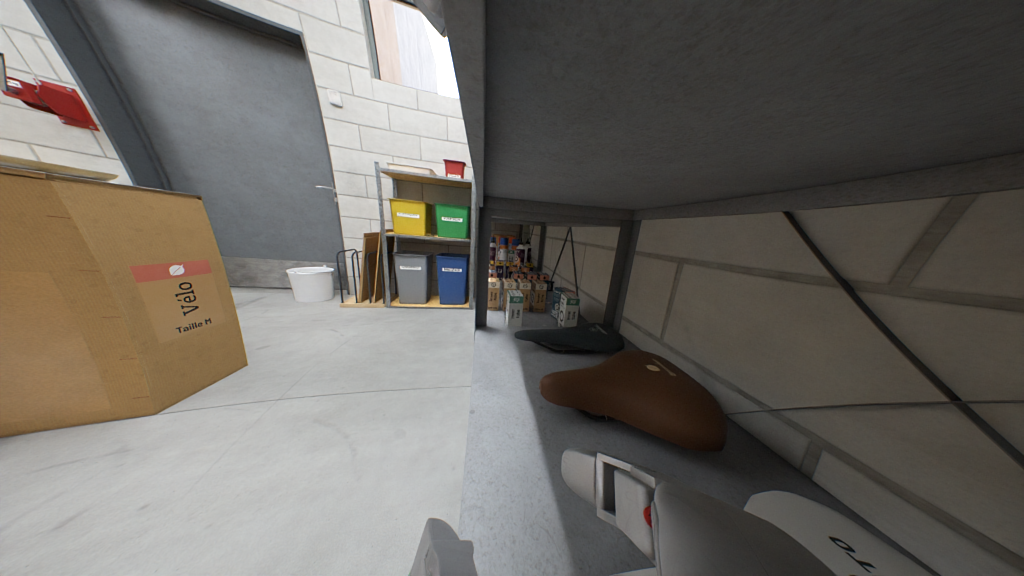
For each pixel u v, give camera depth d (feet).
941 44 0.384
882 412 0.993
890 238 0.982
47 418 3.411
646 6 0.288
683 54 0.351
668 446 1.180
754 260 1.325
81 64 6.684
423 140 7.598
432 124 7.531
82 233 2.999
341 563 2.145
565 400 1.209
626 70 0.379
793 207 1.168
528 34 0.326
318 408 3.572
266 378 4.164
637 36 0.323
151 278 3.386
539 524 0.837
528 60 0.369
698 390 1.196
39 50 6.513
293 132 7.559
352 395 3.826
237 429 3.280
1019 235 0.834
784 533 0.245
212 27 6.961
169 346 3.567
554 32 0.321
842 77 0.421
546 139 0.656
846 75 0.417
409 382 4.176
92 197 3.054
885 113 0.539
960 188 0.874
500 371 1.627
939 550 0.947
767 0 0.292
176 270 3.573
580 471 0.473
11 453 3.221
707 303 1.553
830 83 0.431
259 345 5.102
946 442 0.910
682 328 1.722
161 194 3.472
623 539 0.830
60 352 3.249
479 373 1.588
